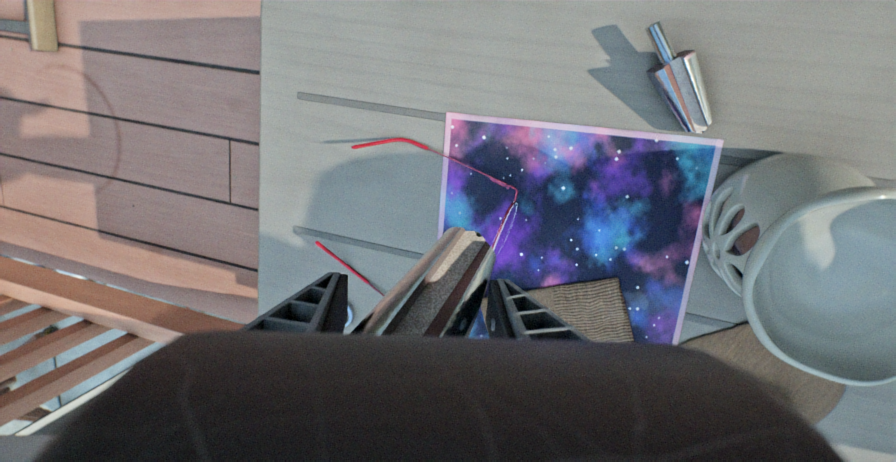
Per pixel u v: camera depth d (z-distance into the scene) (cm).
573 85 34.2
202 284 121.4
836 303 24.8
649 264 35.6
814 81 30.3
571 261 37.1
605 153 34.6
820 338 24.5
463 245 14.3
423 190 39.2
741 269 27.4
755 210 27.0
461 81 36.3
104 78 114.6
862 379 22.6
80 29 113.1
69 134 121.7
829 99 30.3
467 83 36.2
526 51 34.5
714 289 34.8
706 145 32.7
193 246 119.3
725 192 30.7
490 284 13.6
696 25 31.3
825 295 25.0
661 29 30.0
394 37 36.9
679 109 31.1
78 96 118.1
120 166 119.7
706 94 30.9
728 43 31.0
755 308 23.5
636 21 32.2
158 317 107.3
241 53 103.1
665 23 31.7
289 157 41.9
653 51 32.3
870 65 29.3
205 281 120.9
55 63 117.6
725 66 31.4
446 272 13.7
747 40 30.7
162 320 106.4
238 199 112.3
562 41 33.7
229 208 113.6
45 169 126.8
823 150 31.0
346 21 37.6
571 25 33.3
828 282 24.8
